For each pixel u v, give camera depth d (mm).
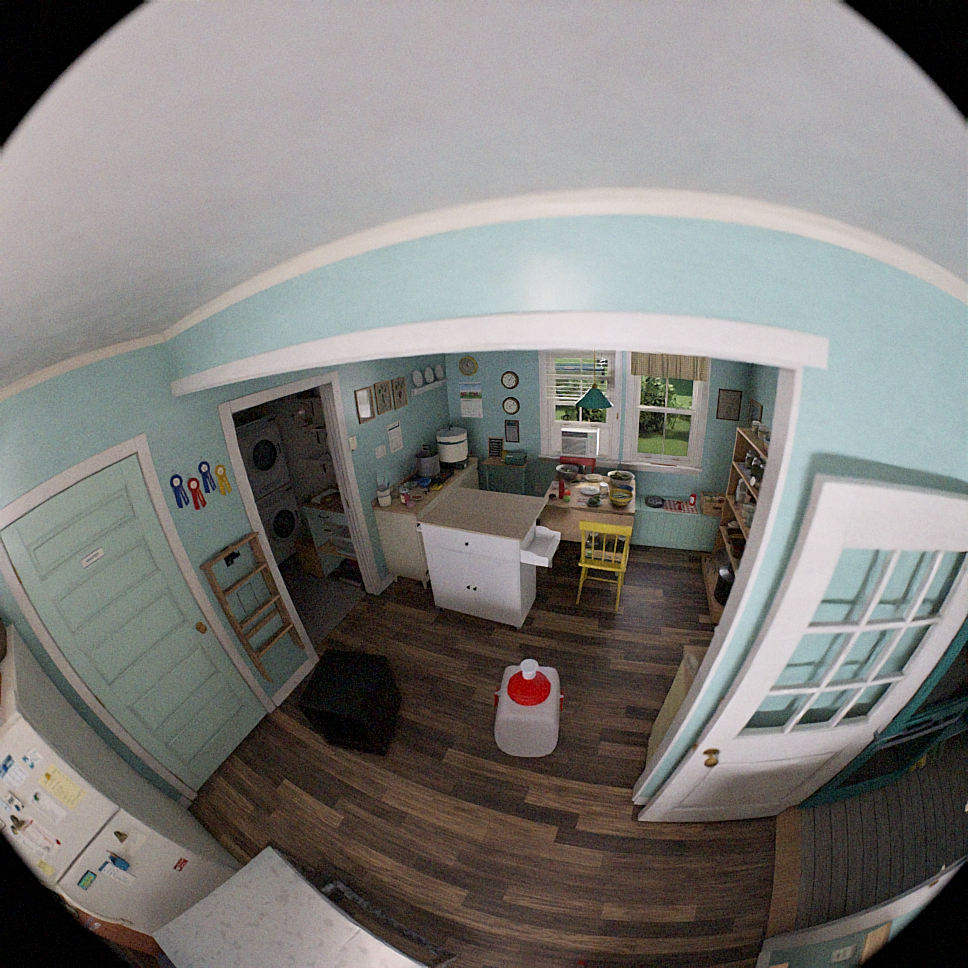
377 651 2753
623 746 1865
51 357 611
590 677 2423
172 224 364
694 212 543
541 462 4362
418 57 178
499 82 237
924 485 516
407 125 318
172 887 404
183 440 1528
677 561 3596
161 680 1329
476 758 1891
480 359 4111
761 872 811
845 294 477
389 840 1352
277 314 1003
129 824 423
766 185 381
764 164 313
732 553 2759
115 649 1080
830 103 102
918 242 256
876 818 657
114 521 1153
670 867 1058
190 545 1609
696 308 641
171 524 1477
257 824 1263
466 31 144
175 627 1486
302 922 480
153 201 262
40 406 687
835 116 117
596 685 2350
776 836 979
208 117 160
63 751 341
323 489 3611
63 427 832
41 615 677
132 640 1194
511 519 2800
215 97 134
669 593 3161
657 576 3413
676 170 430
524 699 1749
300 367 1049
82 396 910
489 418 4378
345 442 2829
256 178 349
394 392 3378
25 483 644
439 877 1161
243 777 1548
